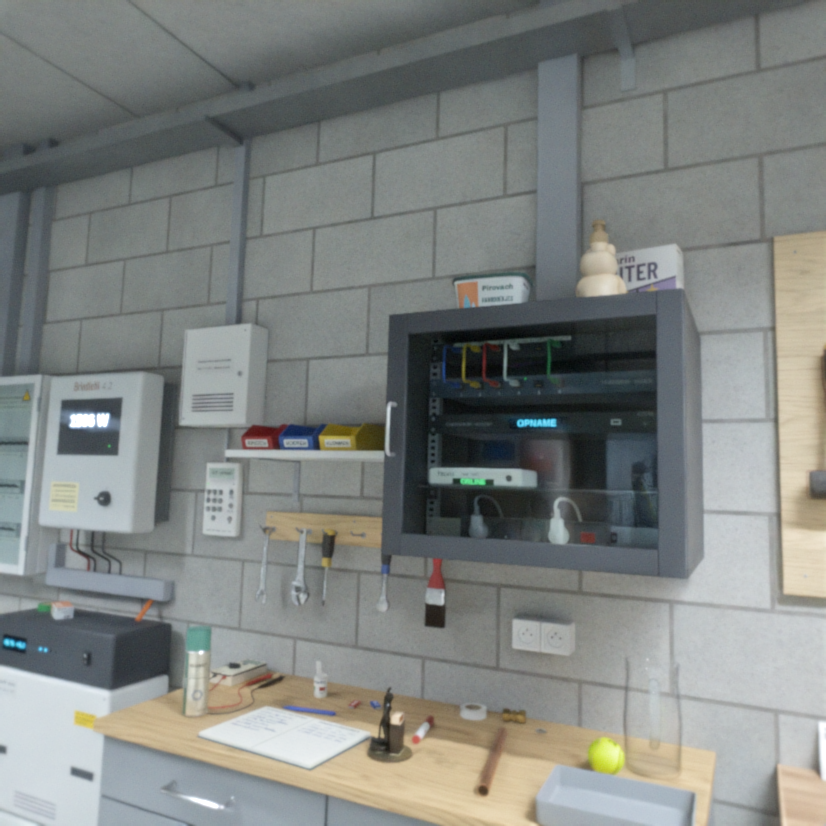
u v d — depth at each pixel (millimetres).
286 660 1949
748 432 1494
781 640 1424
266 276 2137
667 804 1177
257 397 2053
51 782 1955
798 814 1179
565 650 1564
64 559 2391
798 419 1438
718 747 1453
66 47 2080
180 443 2217
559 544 1215
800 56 1533
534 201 1773
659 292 1187
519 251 1776
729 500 1496
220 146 2286
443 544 1311
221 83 2245
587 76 1748
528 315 1287
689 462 1199
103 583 2244
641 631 1545
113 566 2287
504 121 1836
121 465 2085
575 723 1585
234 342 2054
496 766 1307
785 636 1422
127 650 1950
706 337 1554
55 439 2231
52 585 2350
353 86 1889
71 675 1968
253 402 2036
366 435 1765
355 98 1948
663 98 1656
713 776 1371
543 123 1732
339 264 2021
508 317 1304
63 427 2216
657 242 1625
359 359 1954
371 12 1885
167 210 2363
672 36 1664
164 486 2196
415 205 1929
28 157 2447
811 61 1522
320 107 2001
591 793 1226
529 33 1647
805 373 1441
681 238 1602
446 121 1915
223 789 1393
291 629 1953
